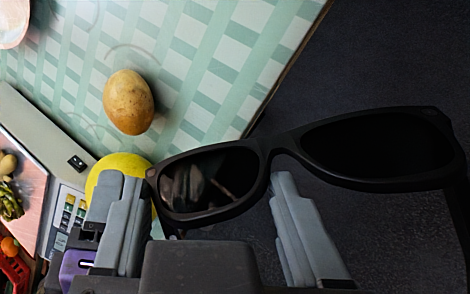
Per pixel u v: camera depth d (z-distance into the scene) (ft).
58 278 1.061
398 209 3.380
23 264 4.346
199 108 1.442
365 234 3.679
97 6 1.632
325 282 0.389
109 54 1.688
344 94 3.364
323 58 3.382
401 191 0.484
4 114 2.170
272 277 4.725
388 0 2.894
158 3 1.400
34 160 1.927
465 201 0.564
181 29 1.370
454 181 0.469
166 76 1.500
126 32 1.567
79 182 1.871
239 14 1.194
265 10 1.132
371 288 3.833
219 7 1.234
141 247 0.578
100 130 1.945
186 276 0.327
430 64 2.848
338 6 3.151
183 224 0.590
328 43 3.308
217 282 0.314
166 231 0.725
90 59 1.794
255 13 1.157
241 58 1.244
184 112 1.502
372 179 0.497
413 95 2.996
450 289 3.298
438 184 0.470
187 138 1.541
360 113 0.604
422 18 2.785
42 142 2.043
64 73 1.986
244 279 0.310
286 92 3.740
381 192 0.493
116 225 0.563
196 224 0.580
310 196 3.957
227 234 5.010
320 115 3.582
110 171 1.308
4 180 2.093
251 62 1.224
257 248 4.729
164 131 1.620
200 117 1.454
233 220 4.845
